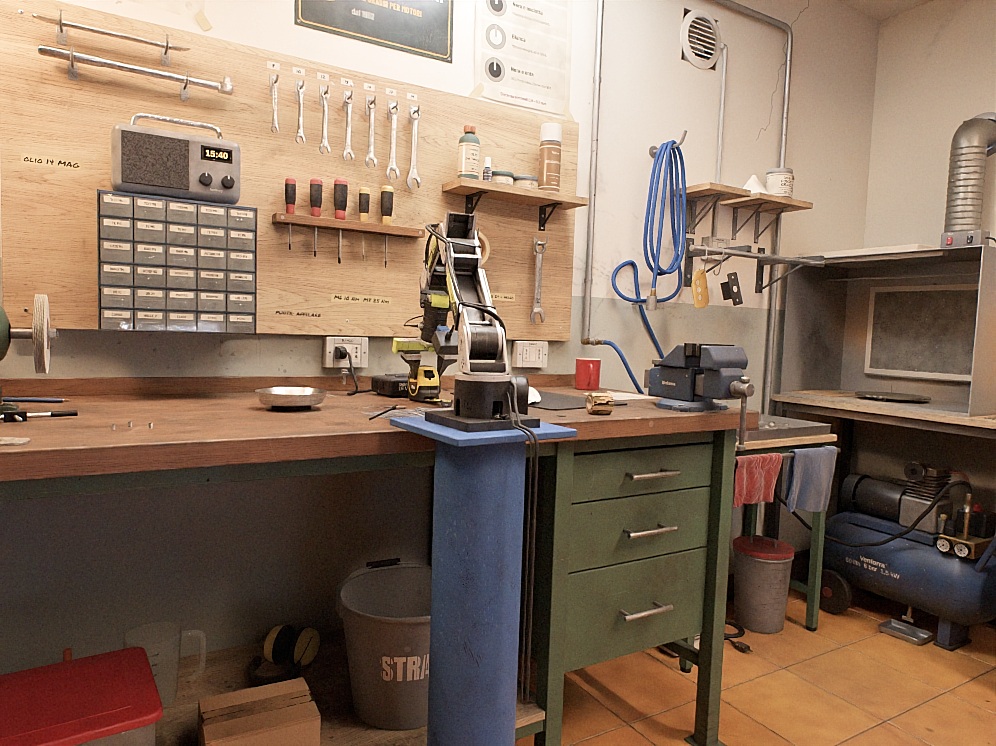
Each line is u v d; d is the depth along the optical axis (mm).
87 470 947
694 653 1798
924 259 2512
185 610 1682
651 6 2297
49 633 1537
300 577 1826
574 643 1534
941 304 2577
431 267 1455
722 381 1550
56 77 1438
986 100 2611
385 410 1443
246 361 1710
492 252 2020
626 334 2355
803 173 2780
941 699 2045
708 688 1745
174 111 1558
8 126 1403
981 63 2625
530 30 2056
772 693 2046
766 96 2628
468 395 1071
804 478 2264
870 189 3006
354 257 1804
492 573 1062
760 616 2451
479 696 1072
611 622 1587
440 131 1903
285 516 1792
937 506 2413
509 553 1077
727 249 2202
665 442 1634
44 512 1513
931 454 2792
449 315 1963
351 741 1341
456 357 1626
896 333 2723
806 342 2808
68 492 984
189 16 1582
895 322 2727
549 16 2088
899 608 2729
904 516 2504
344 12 1766
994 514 2355
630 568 1605
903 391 2723
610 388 2337
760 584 2438
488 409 1069
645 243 2288
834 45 2818
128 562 1608
